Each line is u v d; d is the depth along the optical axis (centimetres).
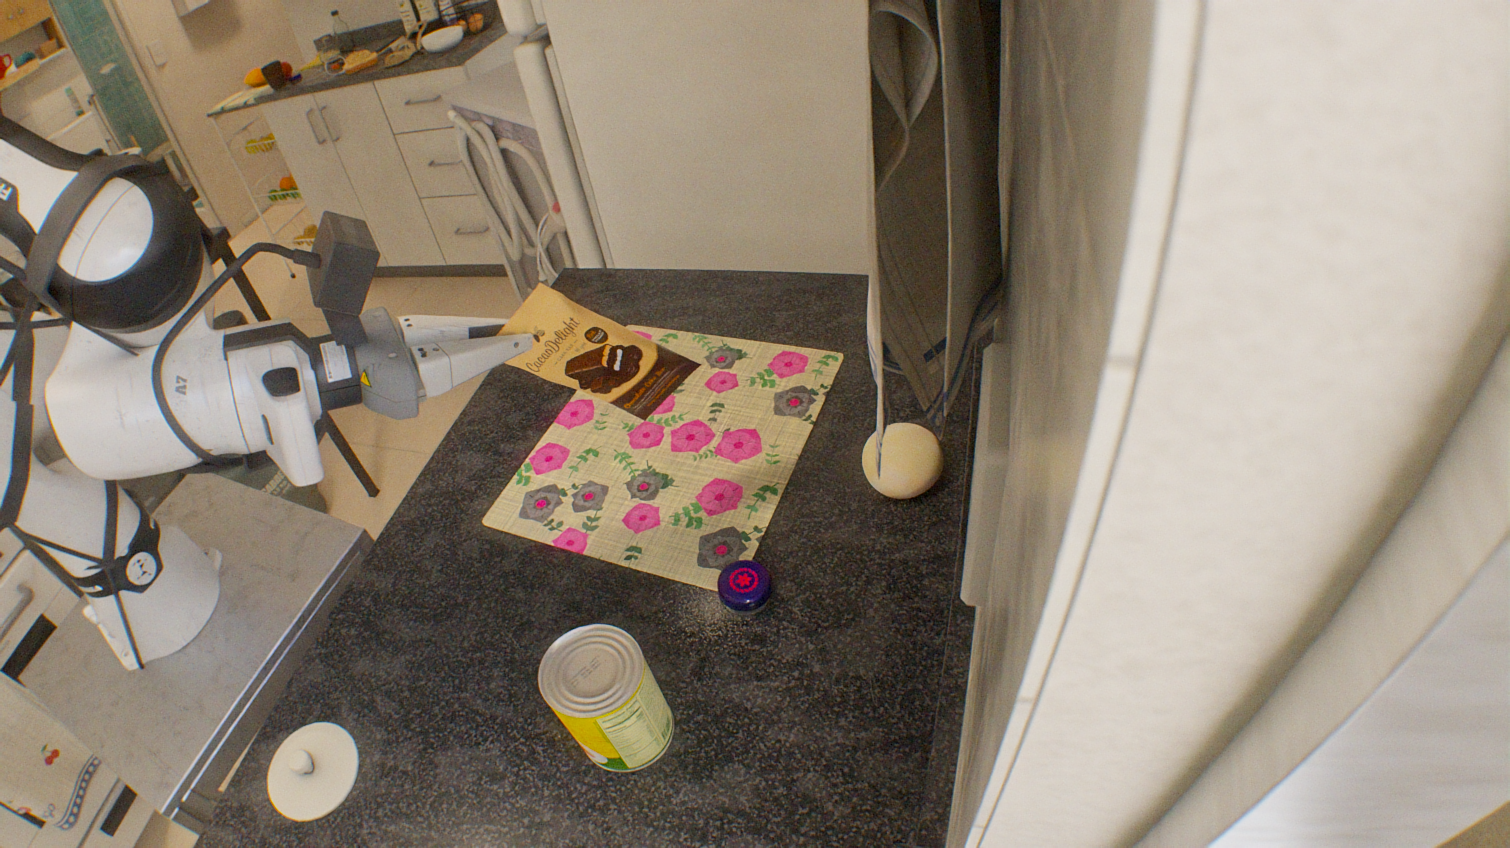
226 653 75.6
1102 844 22.1
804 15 90.0
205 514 93.0
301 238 319.7
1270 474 10.1
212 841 54.3
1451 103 5.9
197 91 344.9
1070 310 14.1
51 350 62.6
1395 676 9.2
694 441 81.4
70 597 122.3
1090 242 11.7
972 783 27.6
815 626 63.5
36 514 60.4
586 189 119.1
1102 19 10.1
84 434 40.2
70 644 78.9
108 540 67.6
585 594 69.5
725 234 116.8
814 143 102.3
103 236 34.6
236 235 385.6
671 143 108.2
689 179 111.7
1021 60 33.5
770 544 70.5
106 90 454.6
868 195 38.0
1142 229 8.3
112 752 67.0
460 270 296.0
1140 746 16.7
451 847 53.1
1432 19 5.5
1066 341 14.5
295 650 78.4
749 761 55.7
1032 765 18.8
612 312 101.5
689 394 86.9
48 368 61.8
